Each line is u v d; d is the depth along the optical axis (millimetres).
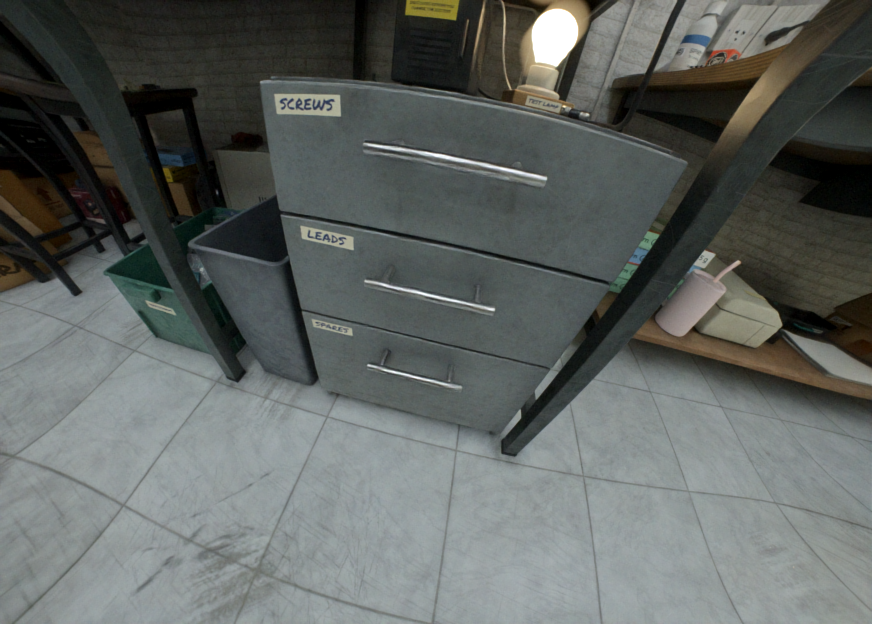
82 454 421
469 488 519
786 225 827
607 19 613
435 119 219
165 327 605
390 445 563
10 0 184
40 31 192
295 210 303
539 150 219
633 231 245
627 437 642
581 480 552
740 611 381
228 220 455
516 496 516
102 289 757
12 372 506
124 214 1072
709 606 382
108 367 568
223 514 417
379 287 300
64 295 709
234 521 413
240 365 610
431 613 364
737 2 535
